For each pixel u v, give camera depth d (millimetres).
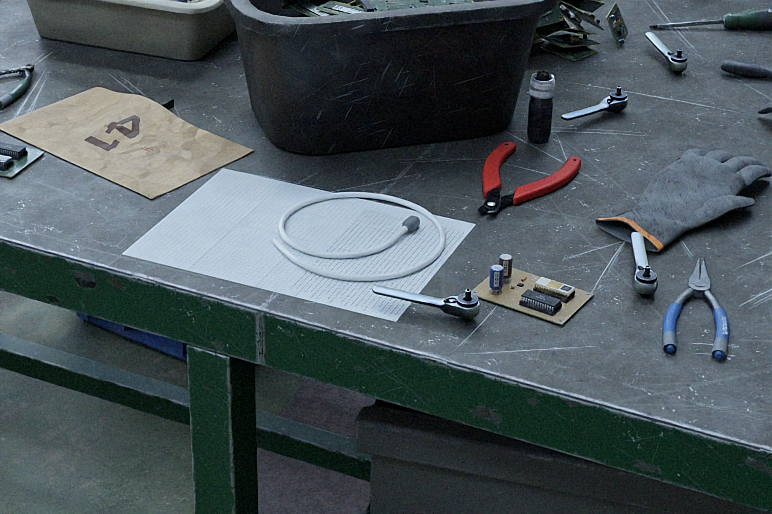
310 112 1778
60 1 2047
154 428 2853
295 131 1797
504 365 1457
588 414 1419
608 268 1611
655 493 1681
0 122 1877
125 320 1617
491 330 1507
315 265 1605
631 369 1455
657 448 1404
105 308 1622
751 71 2019
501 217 1699
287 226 1673
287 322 1525
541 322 1521
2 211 1691
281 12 1936
